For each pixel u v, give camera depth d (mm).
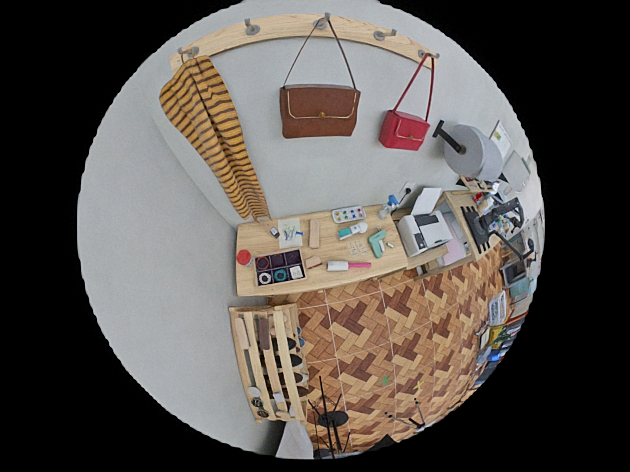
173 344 222
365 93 326
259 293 683
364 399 756
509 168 448
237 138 354
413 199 943
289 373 484
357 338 1138
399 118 330
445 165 627
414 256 858
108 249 108
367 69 251
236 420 192
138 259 208
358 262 758
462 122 346
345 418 610
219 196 636
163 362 144
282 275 724
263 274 719
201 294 463
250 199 687
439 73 188
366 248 793
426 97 299
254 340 564
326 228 854
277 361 625
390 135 394
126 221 178
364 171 654
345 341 1131
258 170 560
